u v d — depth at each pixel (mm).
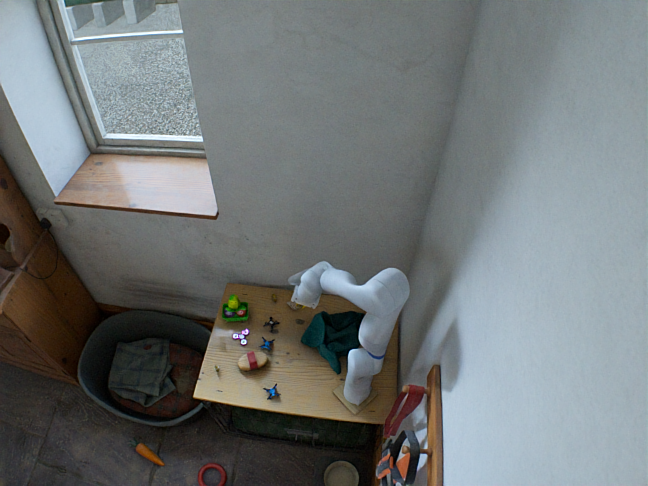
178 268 1818
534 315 504
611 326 331
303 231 1525
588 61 393
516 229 599
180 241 1663
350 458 1853
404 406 981
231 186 1393
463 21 882
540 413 441
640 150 305
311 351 1591
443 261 1067
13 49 1146
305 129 1185
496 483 519
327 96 1093
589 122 396
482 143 804
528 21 563
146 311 2111
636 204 310
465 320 813
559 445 381
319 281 1162
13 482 1597
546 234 495
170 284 1935
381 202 1368
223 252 1682
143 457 1799
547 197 499
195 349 2224
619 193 338
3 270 1487
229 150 1275
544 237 500
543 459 408
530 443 449
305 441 1860
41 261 1674
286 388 1481
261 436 1895
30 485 1605
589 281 381
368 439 1872
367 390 1362
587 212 397
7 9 1063
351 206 1399
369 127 1153
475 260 794
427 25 905
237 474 1783
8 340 1724
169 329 2186
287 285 1807
